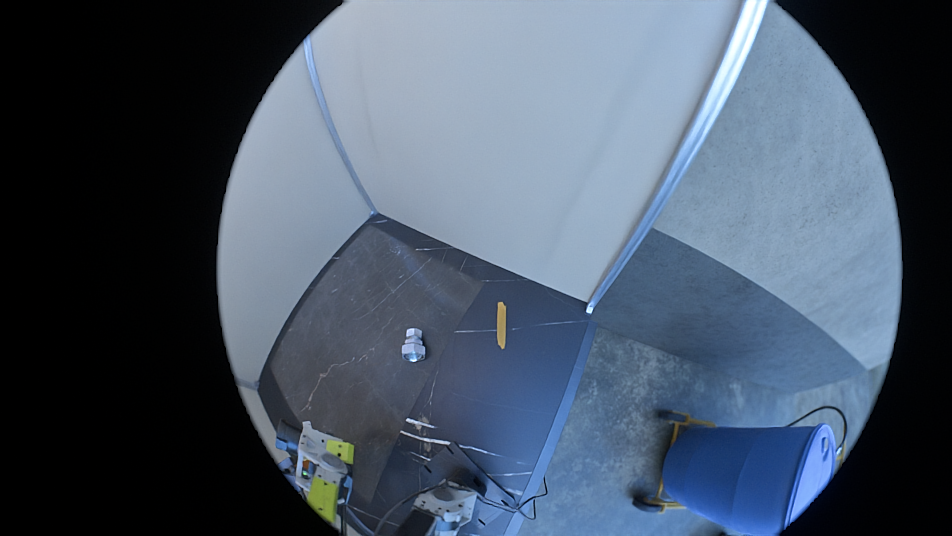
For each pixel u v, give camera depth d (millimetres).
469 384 430
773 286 510
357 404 318
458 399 404
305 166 307
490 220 467
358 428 283
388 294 513
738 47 79
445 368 439
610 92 186
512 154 305
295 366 285
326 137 336
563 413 428
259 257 215
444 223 556
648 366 1203
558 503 676
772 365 871
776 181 304
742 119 260
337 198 486
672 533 513
